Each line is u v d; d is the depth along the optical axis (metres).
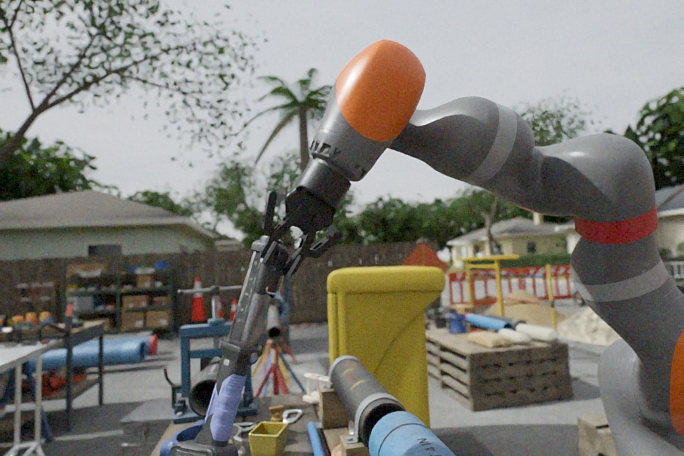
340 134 0.527
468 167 0.584
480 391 3.272
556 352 3.428
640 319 0.623
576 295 9.134
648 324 0.618
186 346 1.409
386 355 2.187
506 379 3.318
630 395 0.674
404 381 2.164
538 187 0.663
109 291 7.346
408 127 0.648
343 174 0.551
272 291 0.568
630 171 0.564
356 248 8.963
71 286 7.422
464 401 3.443
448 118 0.592
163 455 1.032
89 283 7.886
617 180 0.568
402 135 0.654
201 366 1.413
